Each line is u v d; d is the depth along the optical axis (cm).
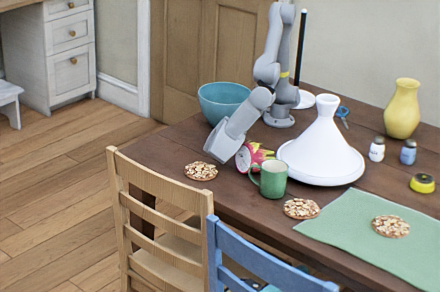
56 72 418.5
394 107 239.1
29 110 435.7
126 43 418.1
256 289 189.8
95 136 406.5
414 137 245.1
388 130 243.7
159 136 245.9
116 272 301.3
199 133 247.8
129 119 425.1
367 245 191.7
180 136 245.9
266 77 211.7
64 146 396.4
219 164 229.3
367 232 196.8
